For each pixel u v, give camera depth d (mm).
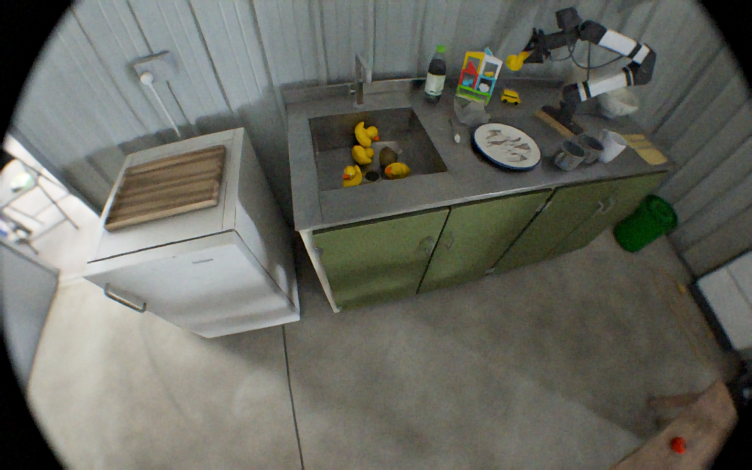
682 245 1766
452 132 899
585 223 1210
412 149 1072
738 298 1225
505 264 1375
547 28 985
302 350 1325
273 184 1387
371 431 1143
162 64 681
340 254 818
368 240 792
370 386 1253
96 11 523
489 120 960
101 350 1195
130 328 1287
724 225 1396
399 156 1057
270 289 971
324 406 1190
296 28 802
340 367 1293
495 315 1478
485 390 1260
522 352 1368
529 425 1167
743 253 1270
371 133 951
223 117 994
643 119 1680
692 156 1545
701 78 1311
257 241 910
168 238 684
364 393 1234
